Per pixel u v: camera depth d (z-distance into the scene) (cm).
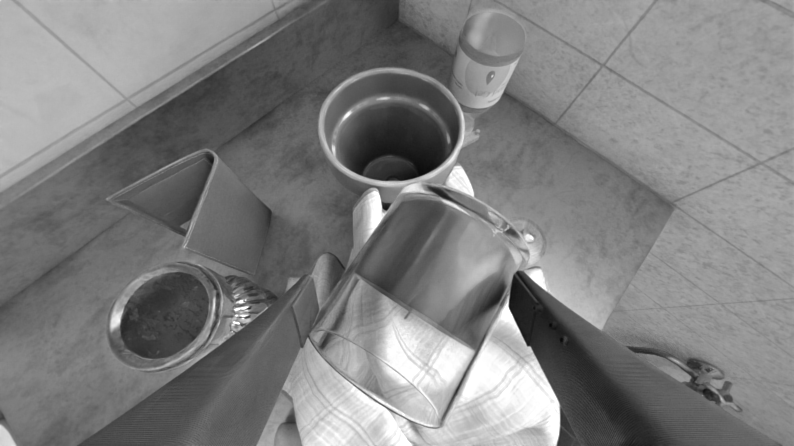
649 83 30.9
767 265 35.7
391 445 20.2
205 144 36.5
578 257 35.5
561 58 35.3
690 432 5.2
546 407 20.8
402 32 47.3
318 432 20.7
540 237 35.4
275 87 38.8
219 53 32.1
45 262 31.2
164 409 6.1
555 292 33.9
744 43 24.3
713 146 31.0
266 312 9.4
